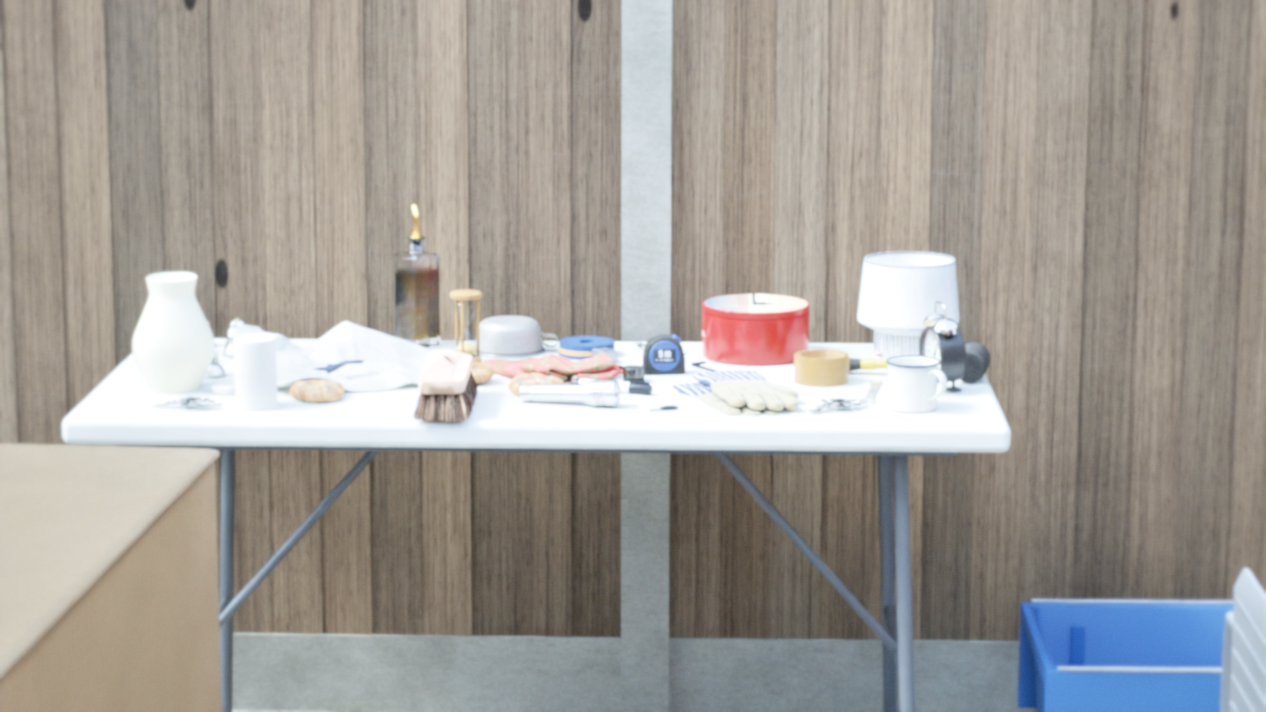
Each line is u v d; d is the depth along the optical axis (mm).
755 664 5486
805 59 5269
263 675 5520
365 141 5324
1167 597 5446
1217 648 5162
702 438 4607
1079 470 5404
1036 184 5303
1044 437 5393
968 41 5256
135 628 1389
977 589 5454
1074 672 4783
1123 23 5240
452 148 5320
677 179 5321
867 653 5476
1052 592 5449
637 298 5334
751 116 5294
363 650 5504
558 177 5324
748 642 5478
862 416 4662
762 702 5501
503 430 4615
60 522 1398
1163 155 5286
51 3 5289
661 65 5249
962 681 5481
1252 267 5320
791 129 5296
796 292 5353
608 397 4701
